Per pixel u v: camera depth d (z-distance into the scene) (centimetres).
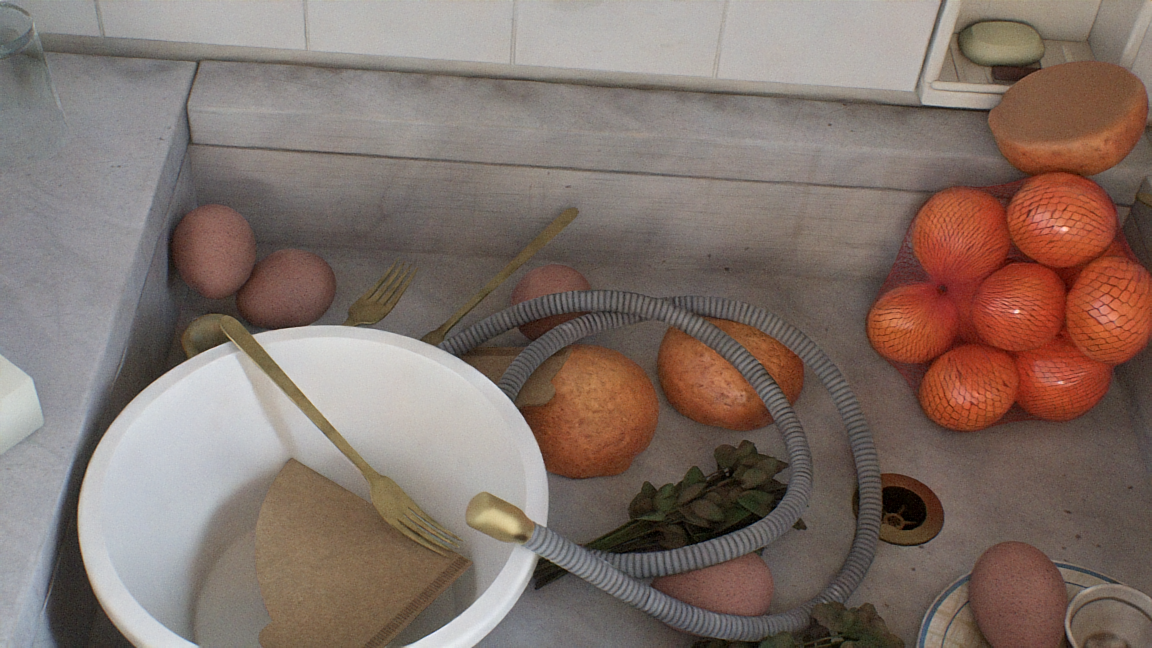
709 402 107.9
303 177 115.3
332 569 92.0
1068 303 103.0
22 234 100.4
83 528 84.5
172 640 79.9
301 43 113.7
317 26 112.6
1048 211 102.1
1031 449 110.3
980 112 116.2
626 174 114.3
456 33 112.7
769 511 99.0
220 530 98.4
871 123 114.4
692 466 102.3
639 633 97.2
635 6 110.7
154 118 109.7
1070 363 107.4
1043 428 111.8
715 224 117.7
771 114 114.3
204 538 97.2
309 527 94.5
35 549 83.2
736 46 113.0
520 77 116.3
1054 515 106.2
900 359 111.8
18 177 104.3
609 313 108.3
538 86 114.8
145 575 89.1
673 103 114.5
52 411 90.0
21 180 104.1
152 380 106.5
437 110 112.0
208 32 113.2
